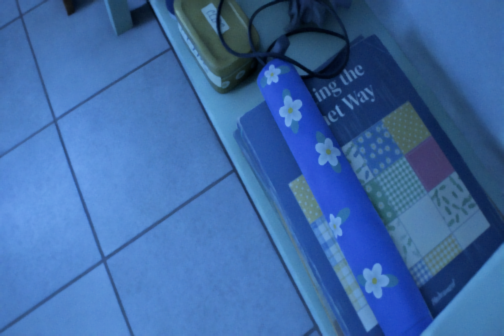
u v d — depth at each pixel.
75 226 0.807
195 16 0.625
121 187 0.834
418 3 0.621
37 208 0.822
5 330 0.741
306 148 0.513
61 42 0.963
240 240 0.793
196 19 0.624
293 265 0.543
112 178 0.841
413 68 0.644
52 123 0.890
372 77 0.592
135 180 0.839
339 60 0.603
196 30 0.617
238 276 0.770
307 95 0.538
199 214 0.812
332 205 0.490
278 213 0.555
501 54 0.522
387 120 0.568
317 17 0.652
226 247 0.789
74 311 0.751
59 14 0.993
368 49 0.609
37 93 0.916
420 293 0.456
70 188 0.835
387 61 0.602
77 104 0.904
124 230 0.803
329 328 0.515
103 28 0.974
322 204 0.500
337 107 0.576
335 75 0.585
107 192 0.831
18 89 0.921
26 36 0.975
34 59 0.951
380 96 0.581
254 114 0.575
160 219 0.811
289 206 0.528
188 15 0.628
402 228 0.516
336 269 0.500
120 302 0.758
